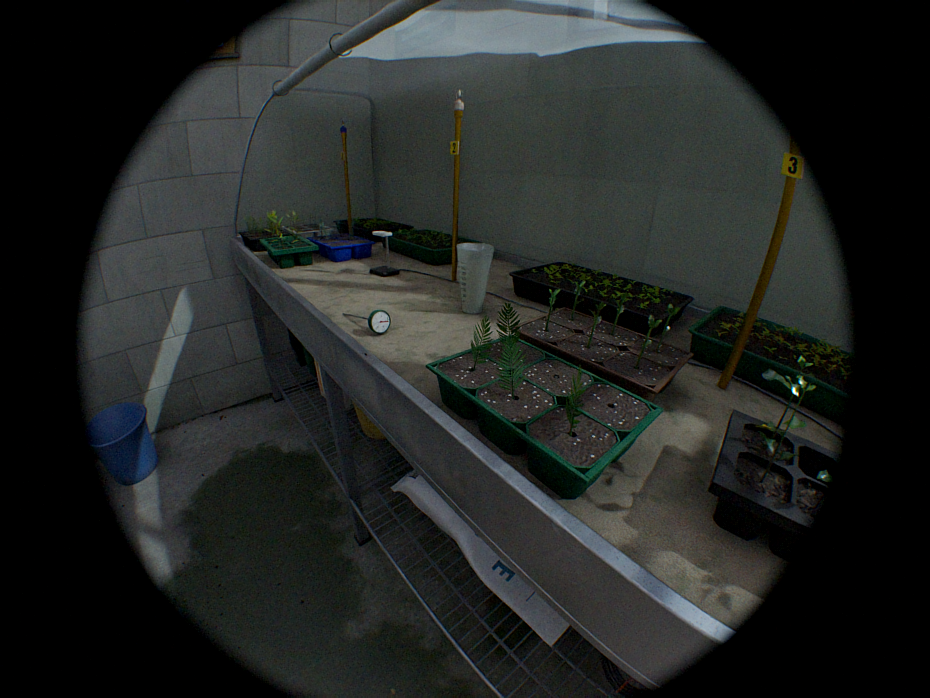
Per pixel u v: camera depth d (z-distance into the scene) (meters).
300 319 0.727
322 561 1.031
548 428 0.337
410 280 0.947
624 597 0.233
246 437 1.509
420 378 0.503
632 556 0.268
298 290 0.841
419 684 0.746
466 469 0.357
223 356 1.594
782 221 0.384
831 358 0.489
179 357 1.456
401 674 0.765
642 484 0.339
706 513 0.303
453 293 0.865
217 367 1.592
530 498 0.291
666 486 0.336
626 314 0.654
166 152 1.133
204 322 1.481
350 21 1.358
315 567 1.011
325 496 1.260
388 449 1.501
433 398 0.461
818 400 0.436
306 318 0.684
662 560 0.264
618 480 0.344
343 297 0.802
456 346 0.602
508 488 0.308
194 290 1.406
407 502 1.260
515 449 0.366
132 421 1.292
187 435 1.482
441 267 1.092
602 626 0.260
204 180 1.274
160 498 1.156
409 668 0.780
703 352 0.565
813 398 0.442
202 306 1.452
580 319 0.599
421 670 0.778
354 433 1.582
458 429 0.366
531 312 0.761
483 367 0.437
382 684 0.738
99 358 1.209
